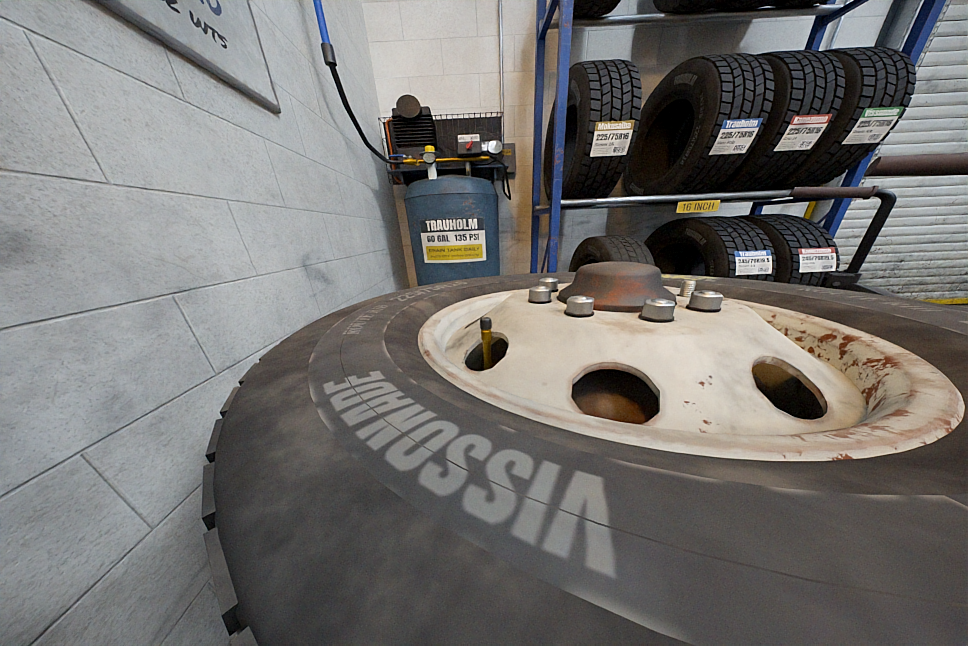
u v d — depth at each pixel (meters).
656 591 0.076
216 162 0.572
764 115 1.118
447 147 1.671
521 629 0.072
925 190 1.916
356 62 1.408
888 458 0.134
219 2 0.588
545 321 0.268
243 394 0.195
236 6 0.633
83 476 0.352
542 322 0.268
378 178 1.635
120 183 0.411
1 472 0.293
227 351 0.567
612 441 0.152
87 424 0.359
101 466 0.369
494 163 1.455
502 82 1.683
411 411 0.158
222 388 0.551
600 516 0.096
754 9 1.354
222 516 0.111
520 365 0.254
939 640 0.065
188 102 0.522
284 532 0.101
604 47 1.638
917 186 1.911
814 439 0.147
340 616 0.078
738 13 1.360
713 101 1.127
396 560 0.089
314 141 0.957
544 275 0.598
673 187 1.382
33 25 0.336
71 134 0.363
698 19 1.376
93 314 0.372
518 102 1.747
